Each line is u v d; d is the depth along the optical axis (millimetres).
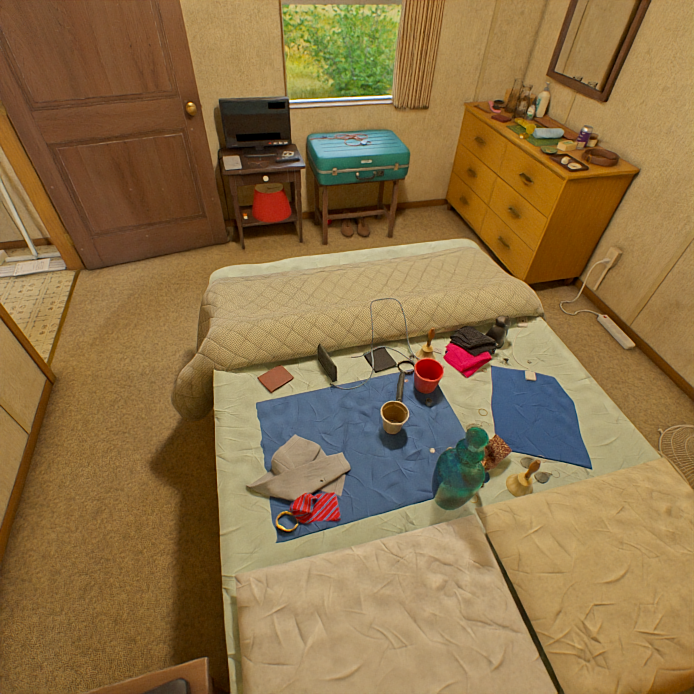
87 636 1465
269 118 2763
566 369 1612
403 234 3393
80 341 2453
